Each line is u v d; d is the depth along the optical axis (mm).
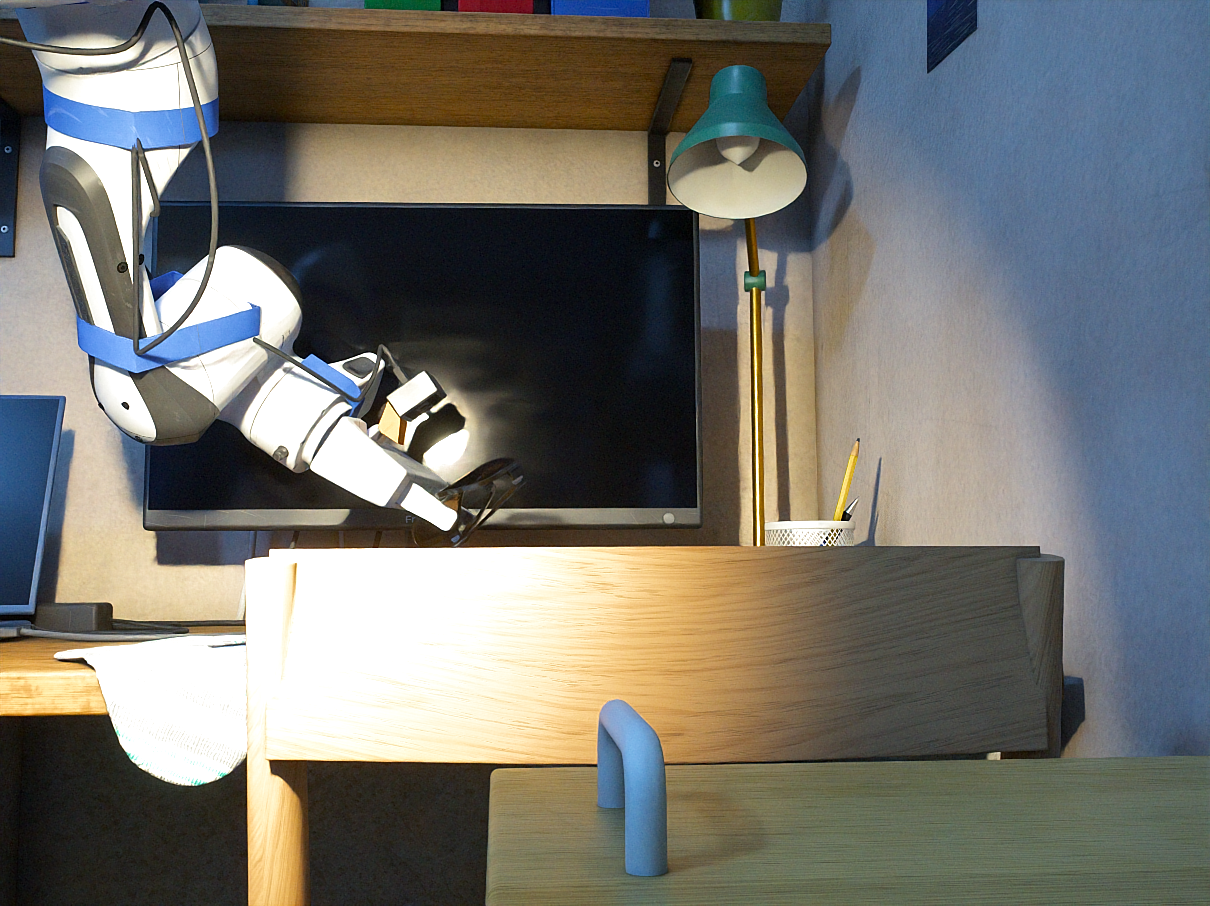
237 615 1263
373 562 512
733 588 503
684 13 1392
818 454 1342
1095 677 718
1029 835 317
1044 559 528
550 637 500
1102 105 712
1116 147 695
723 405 1348
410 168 1348
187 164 1328
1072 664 747
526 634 501
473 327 1164
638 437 1160
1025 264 815
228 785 1187
